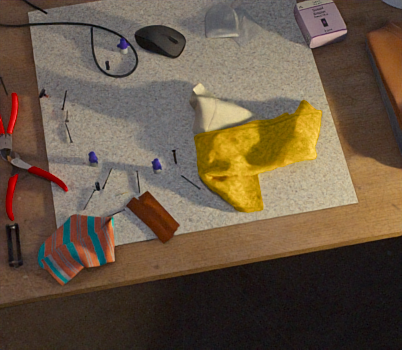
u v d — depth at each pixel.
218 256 1.812
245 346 2.558
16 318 2.606
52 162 1.912
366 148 1.921
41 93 1.971
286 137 1.895
